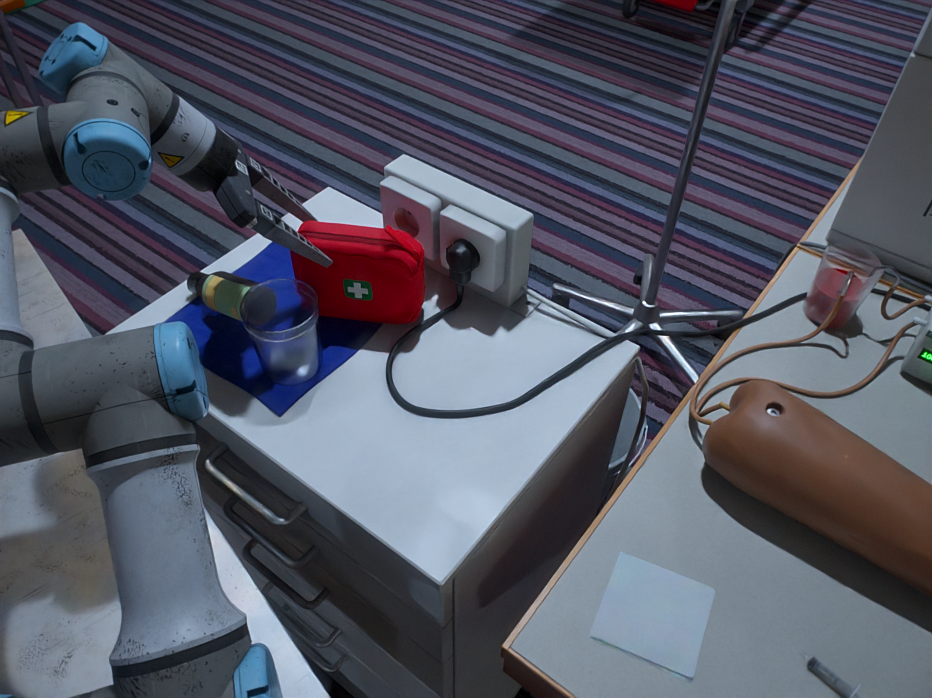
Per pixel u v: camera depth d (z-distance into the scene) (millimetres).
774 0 3451
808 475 752
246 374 867
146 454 503
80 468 832
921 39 890
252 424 821
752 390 816
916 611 750
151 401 512
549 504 902
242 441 819
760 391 810
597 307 2092
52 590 738
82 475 826
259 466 845
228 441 863
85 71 622
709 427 829
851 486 737
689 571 776
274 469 817
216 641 493
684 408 918
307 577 1012
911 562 718
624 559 780
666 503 829
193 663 481
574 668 709
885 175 1008
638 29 3239
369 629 971
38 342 958
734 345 989
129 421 503
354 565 844
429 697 987
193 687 478
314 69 2975
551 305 928
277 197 843
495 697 1229
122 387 506
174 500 511
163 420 514
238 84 2890
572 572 773
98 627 714
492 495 764
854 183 1040
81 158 570
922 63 904
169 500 509
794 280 1076
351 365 880
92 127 570
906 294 1059
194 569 508
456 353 894
